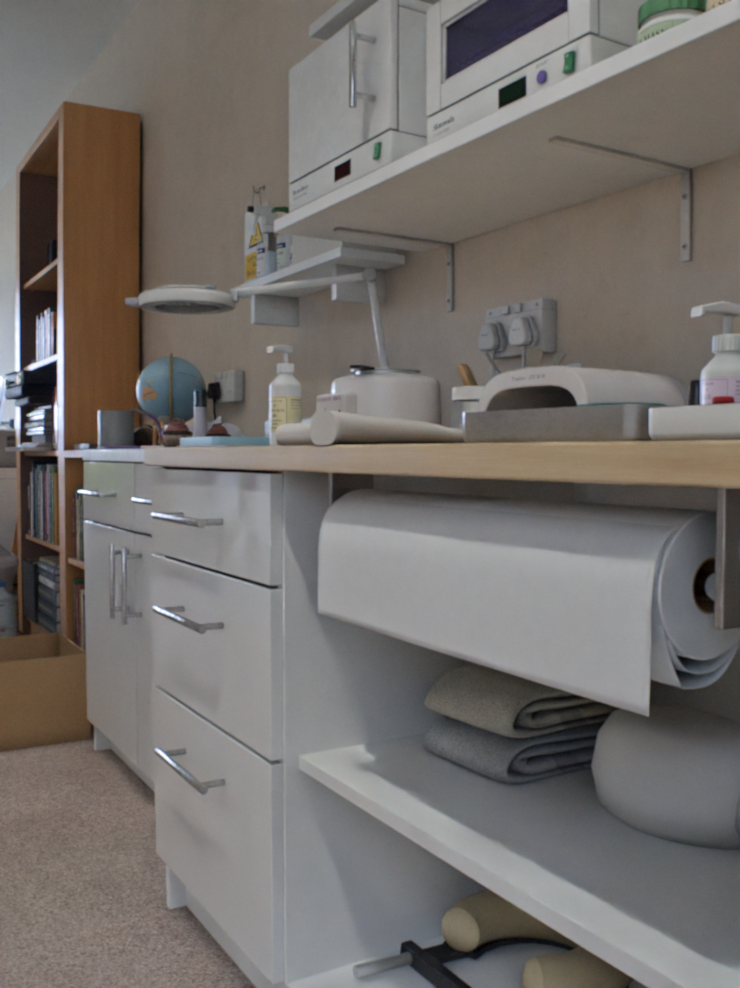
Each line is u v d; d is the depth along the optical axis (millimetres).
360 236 1713
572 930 770
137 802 2110
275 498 1180
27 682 2486
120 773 2303
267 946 1211
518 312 1560
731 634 696
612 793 967
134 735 2107
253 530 1221
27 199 3930
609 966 1135
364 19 1437
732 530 641
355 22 1389
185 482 1438
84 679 2564
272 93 2442
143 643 2033
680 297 1310
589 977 1115
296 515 1192
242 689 1263
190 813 1451
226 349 2734
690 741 920
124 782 2240
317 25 1675
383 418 1040
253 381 2572
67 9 3484
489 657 812
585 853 903
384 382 1544
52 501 3529
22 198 3920
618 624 682
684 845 919
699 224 1278
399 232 1681
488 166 1287
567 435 779
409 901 1303
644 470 633
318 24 1671
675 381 1210
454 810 1017
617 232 1410
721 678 1201
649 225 1355
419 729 1300
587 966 1123
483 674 1181
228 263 2712
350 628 1238
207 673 1374
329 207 1509
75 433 3281
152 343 3320
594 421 755
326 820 1230
